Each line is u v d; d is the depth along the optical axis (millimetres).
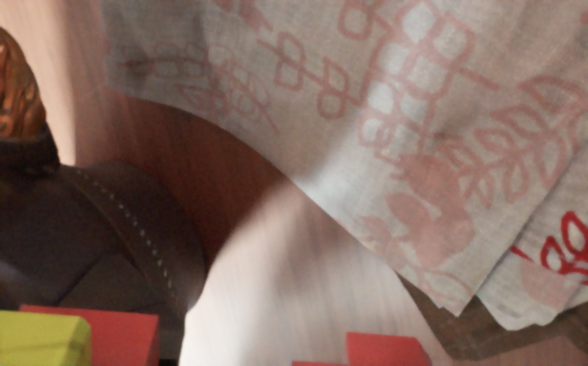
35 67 261
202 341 271
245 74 206
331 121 193
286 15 186
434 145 177
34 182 199
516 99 162
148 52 208
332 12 178
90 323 129
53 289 180
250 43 198
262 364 260
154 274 212
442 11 163
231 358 267
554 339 200
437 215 186
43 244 184
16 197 190
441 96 171
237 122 220
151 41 204
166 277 219
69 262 186
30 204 190
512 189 172
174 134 240
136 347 125
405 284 215
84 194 207
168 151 244
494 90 164
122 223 211
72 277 185
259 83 204
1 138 201
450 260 192
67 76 255
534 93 160
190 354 277
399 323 223
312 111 196
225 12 194
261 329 254
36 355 105
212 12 195
